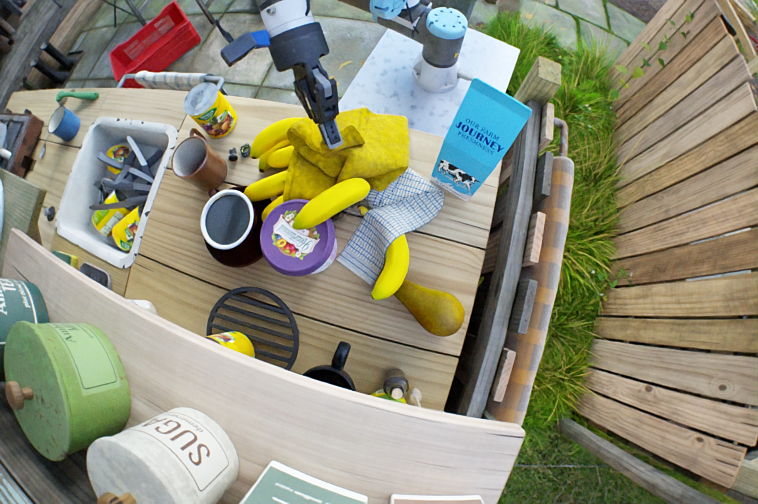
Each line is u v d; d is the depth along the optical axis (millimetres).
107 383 184
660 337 874
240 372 216
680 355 744
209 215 519
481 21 1703
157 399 210
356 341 548
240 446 205
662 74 1032
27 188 301
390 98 782
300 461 204
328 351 545
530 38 1470
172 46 1578
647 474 592
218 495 162
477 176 474
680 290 833
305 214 430
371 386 534
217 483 163
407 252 528
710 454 447
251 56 1665
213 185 575
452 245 575
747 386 422
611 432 955
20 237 236
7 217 294
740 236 585
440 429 209
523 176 545
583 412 1176
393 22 642
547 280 539
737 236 598
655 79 1092
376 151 515
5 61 1104
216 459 174
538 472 1254
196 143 540
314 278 567
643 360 926
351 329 554
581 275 1290
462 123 401
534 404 1238
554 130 1533
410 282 527
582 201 1434
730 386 486
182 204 593
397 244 530
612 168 1469
